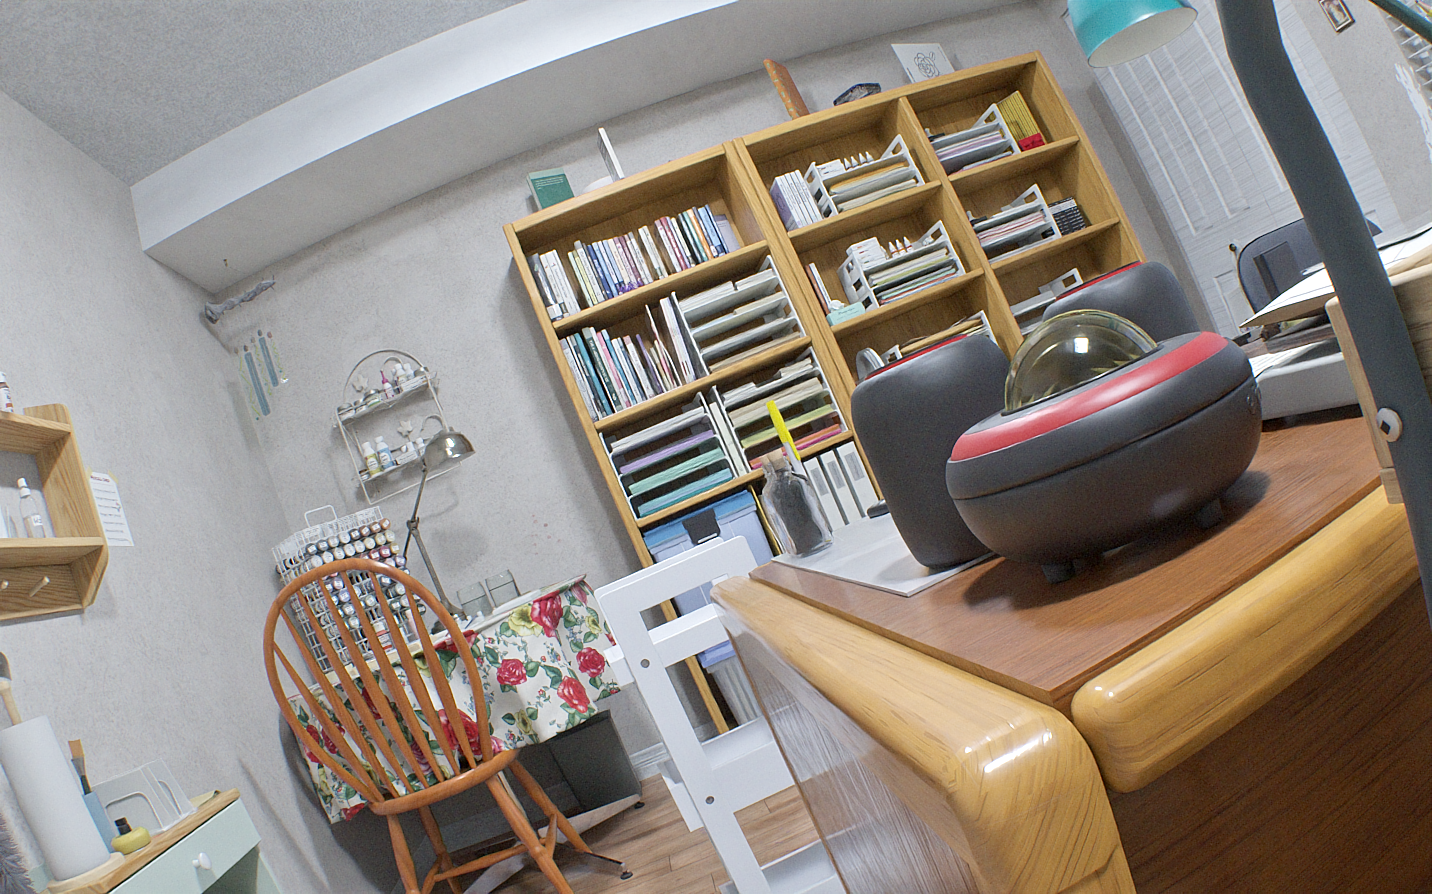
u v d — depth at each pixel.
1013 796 0.236
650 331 2.978
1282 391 0.442
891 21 3.246
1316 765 0.302
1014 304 3.294
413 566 3.015
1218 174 2.917
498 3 2.528
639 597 1.358
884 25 3.264
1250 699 0.249
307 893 1.871
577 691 2.121
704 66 3.069
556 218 2.899
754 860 1.346
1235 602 0.259
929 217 3.196
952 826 0.256
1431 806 0.310
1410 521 0.205
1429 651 0.313
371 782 1.948
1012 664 0.310
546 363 3.115
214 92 2.210
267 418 2.988
